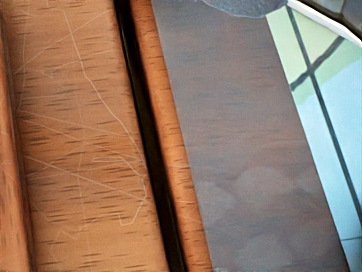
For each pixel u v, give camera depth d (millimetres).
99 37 211
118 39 213
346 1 67
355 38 70
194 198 192
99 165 195
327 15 70
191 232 188
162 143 199
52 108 202
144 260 185
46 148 197
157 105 204
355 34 69
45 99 203
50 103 202
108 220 189
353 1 66
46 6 216
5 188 175
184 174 194
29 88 204
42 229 187
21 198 177
